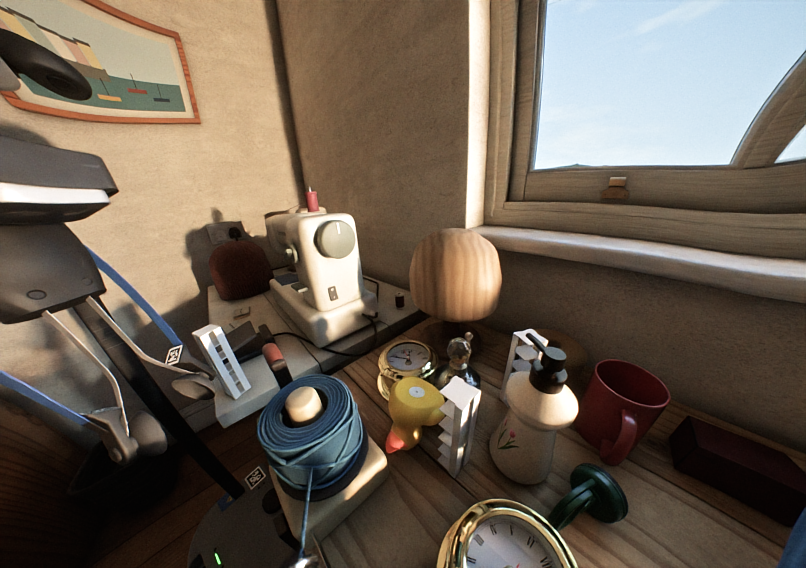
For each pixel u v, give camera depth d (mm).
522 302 470
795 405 219
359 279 467
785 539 162
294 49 762
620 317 343
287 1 685
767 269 195
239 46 726
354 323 483
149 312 173
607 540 173
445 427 225
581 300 382
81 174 96
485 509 170
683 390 300
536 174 452
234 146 846
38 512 532
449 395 202
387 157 613
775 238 231
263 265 781
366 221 799
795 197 223
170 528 647
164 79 614
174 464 827
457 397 200
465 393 203
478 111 426
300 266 415
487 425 301
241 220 953
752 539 162
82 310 320
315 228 370
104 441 122
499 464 236
